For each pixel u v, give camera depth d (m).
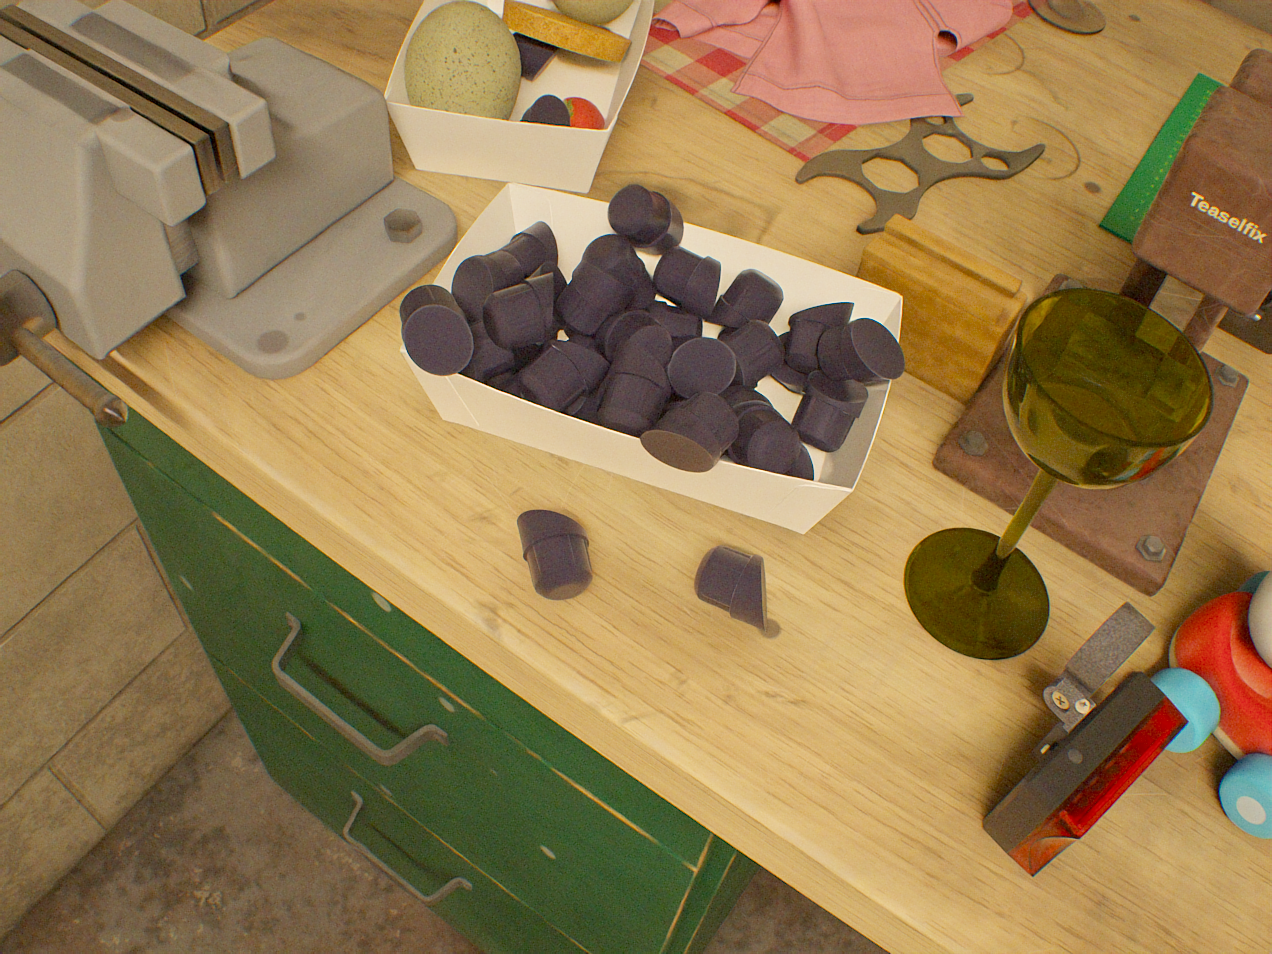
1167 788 0.395
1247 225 0.352
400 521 0.433
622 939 0.735
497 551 0.430
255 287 0.480
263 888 1.205
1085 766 0.346
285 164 0.454
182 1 0.731
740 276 0.468
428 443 0.457
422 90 0.522
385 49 0.620
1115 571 0.443
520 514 0.416
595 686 0.400
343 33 0.627
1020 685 0.415
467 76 0.515
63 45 0.397
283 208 0.468
